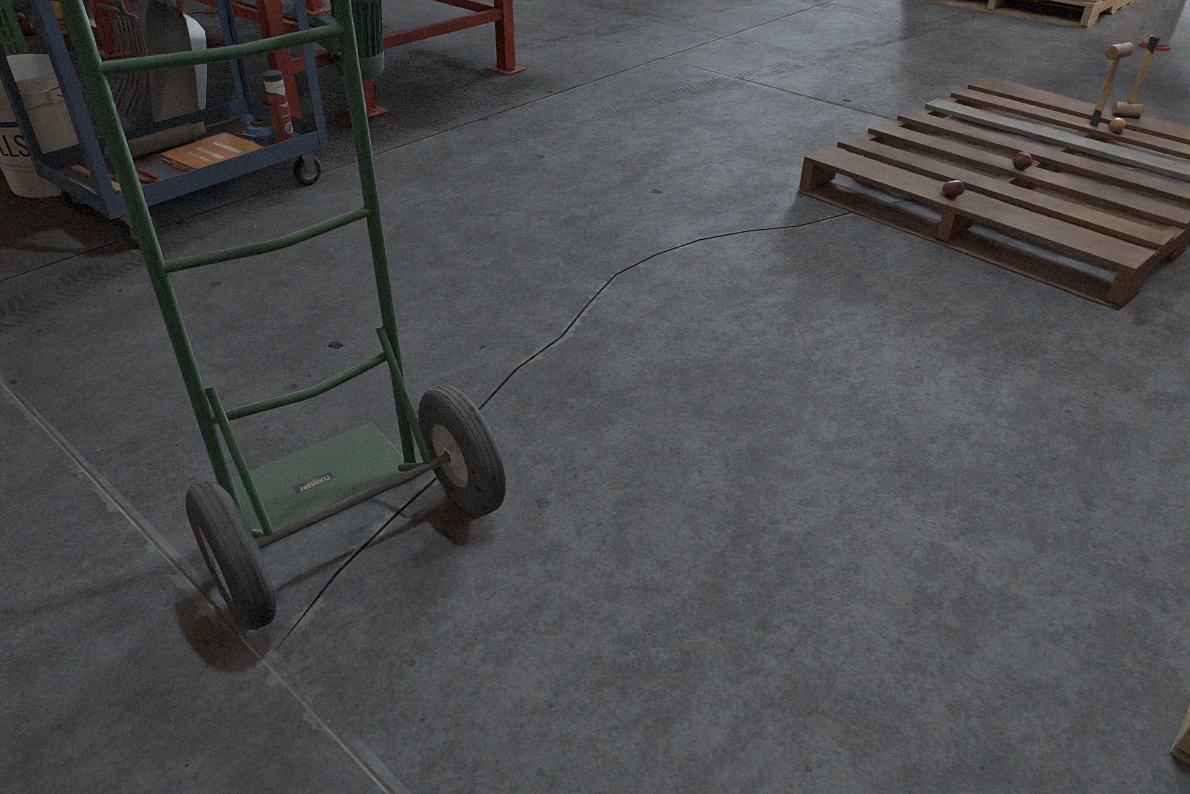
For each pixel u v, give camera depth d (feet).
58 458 5.955
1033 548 5.350
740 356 6.987
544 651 4.726
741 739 4.319
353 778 4.145
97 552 5.275
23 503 5.606
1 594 5.014
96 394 6.532
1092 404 6.512
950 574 5.180
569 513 5.565
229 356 6.941
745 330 7.293
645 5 16.067
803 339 7.190
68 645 4.737
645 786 4.123
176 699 4.477
